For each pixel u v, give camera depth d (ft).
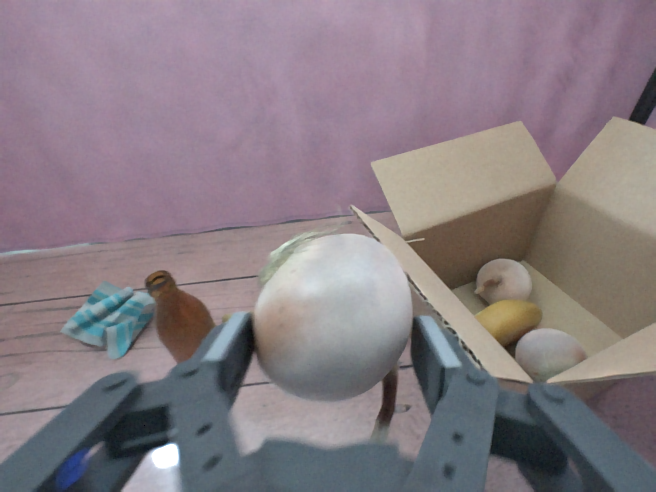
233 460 0.208
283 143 2.007
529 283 1.559
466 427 0.237
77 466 0.236
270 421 1.370
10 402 1.516
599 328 1.548
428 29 1.658
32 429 1.418
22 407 1.494
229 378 0.364
